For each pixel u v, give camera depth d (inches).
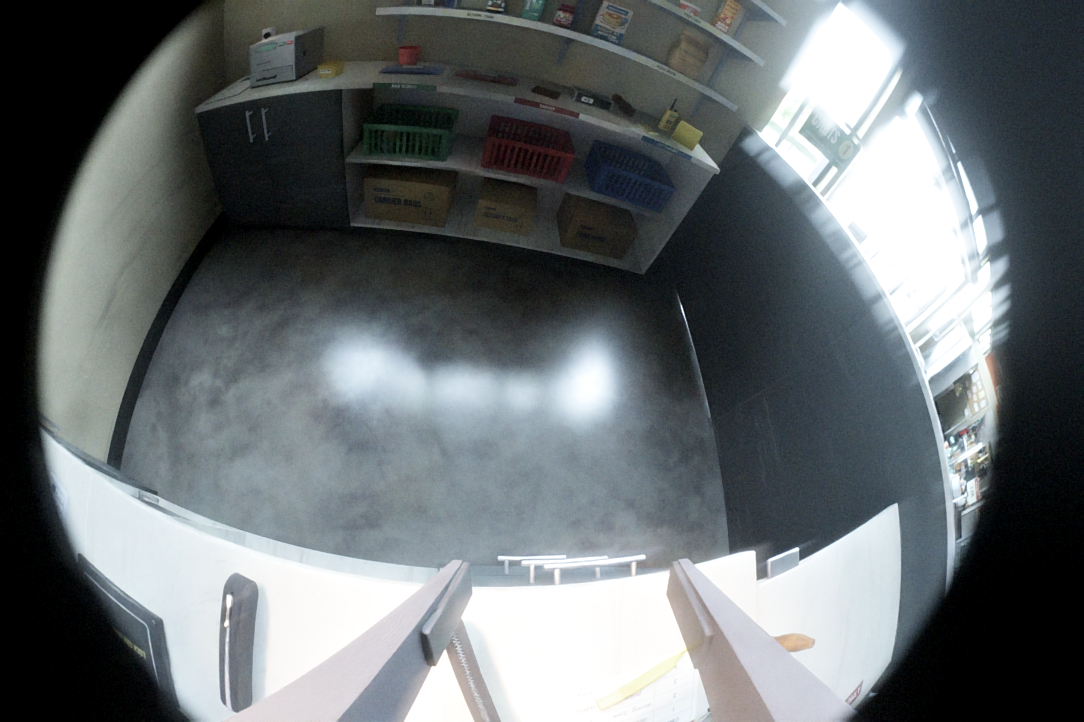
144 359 38.23
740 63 39.63
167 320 44.74
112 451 27.50
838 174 54.55
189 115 30.87
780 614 13.47
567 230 68.91
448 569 3.12
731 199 60.39
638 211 61.28
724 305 63.62
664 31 38.09
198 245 50.74
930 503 15.98
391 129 47.14
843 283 34.90
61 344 14.74
